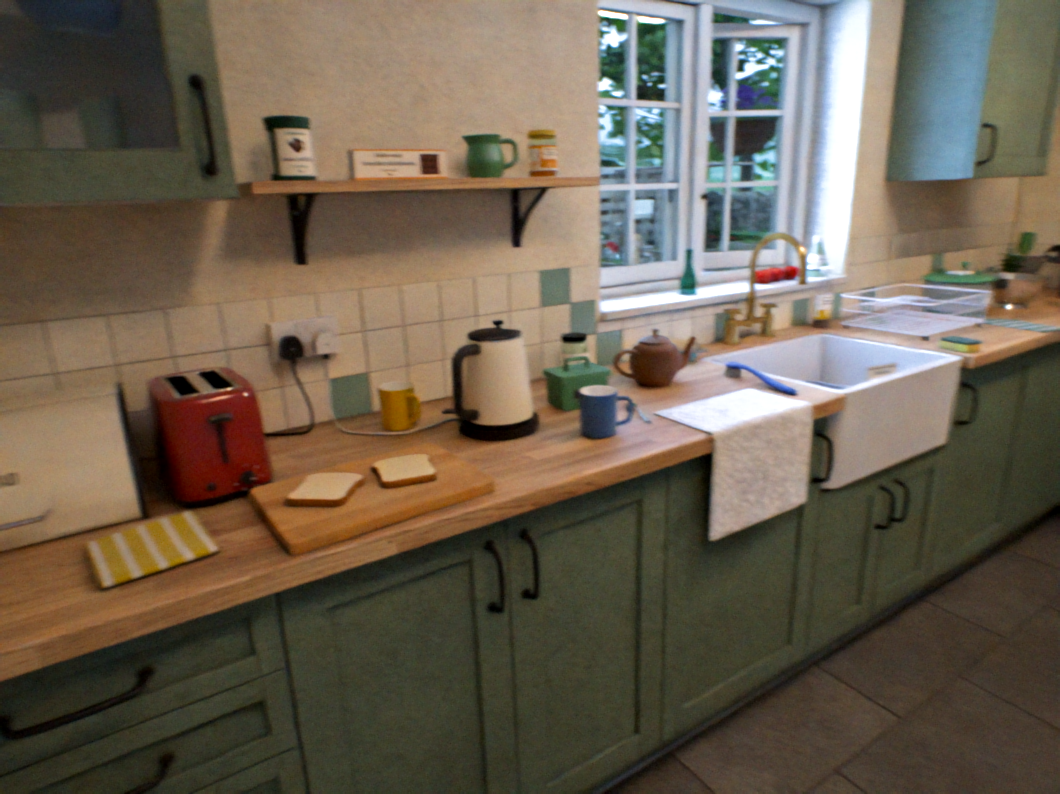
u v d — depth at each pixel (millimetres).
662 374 1720
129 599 875
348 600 1054
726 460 1424
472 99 1590
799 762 1680
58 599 881
